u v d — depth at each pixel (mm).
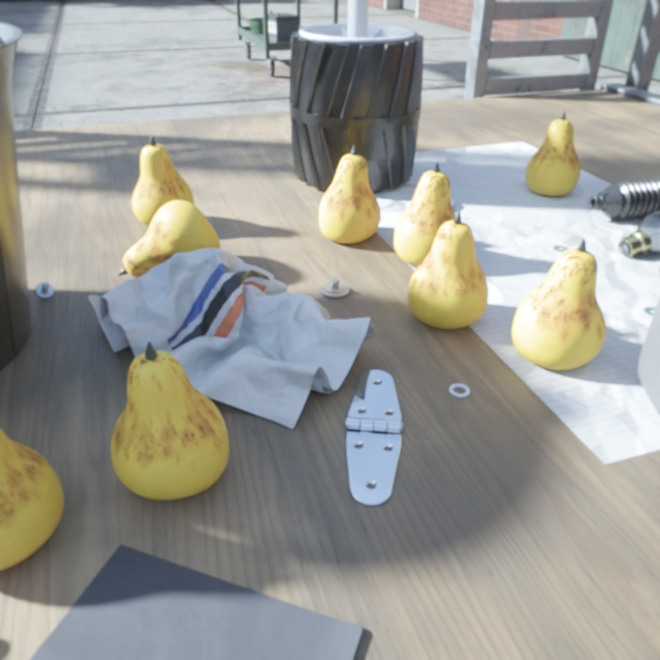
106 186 856
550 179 814
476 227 747
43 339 533
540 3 1301
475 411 458
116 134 1076
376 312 577
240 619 317
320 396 471
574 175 814
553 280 476
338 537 361
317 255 679
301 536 362
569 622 318
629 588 335
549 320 475
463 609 323
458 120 1182
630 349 529
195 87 3866
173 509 378
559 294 473
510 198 831
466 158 979
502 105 1291
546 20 5187
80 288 610
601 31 1377
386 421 434
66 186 854
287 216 771
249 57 4711
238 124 1141
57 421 444
